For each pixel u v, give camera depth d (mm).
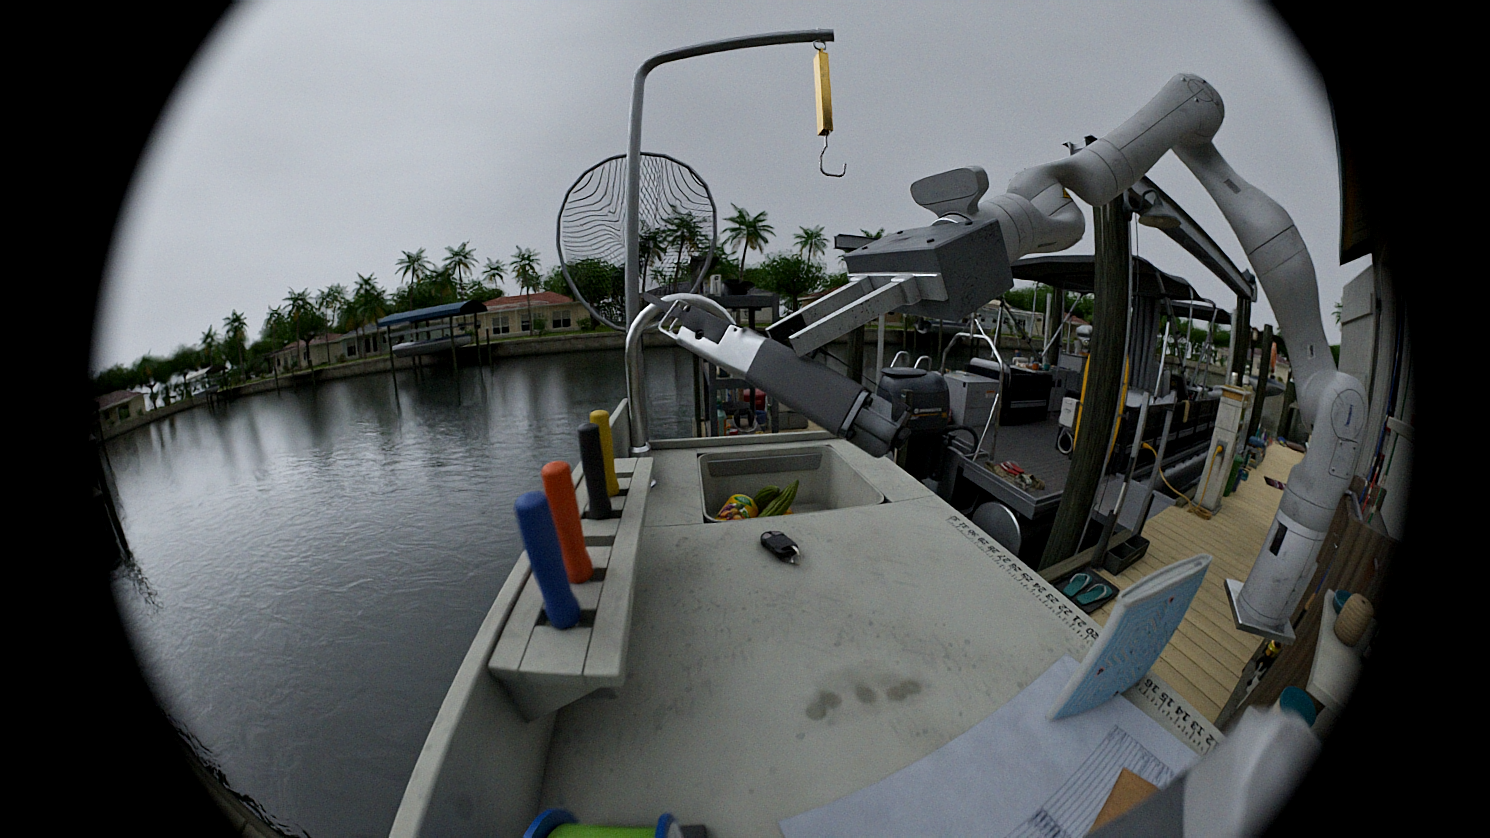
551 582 199
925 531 537
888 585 425
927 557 473
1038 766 161
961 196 265
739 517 770
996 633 319
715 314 651
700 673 307
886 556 485
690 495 677
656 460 840
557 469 236
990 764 179
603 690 241
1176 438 2662
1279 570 135
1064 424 3021
